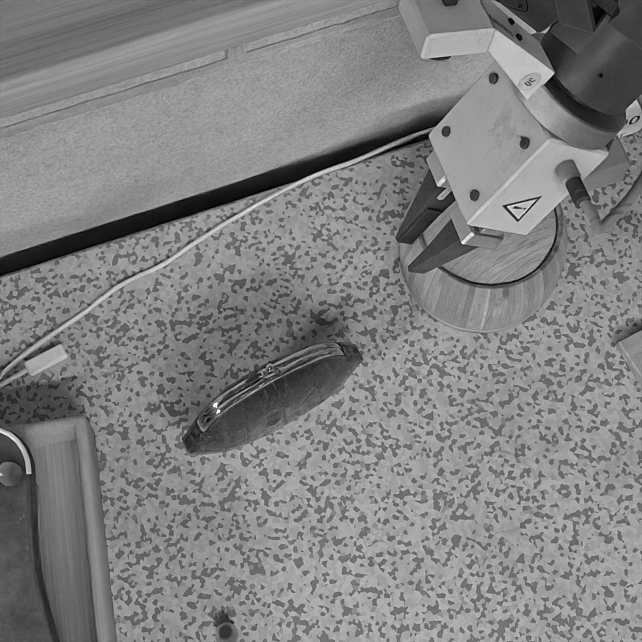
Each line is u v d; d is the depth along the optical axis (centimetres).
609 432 96.0
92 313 99.5
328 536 93.6
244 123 97.7
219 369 97.9
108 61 47.7
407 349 98.3
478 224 74.9
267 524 93.9
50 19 47.8
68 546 92.7
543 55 69.3
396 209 102.1
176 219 108.3
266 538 93.6
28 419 96.7
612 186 102.6
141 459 95.6
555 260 92.7
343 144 106.2
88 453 91.9
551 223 93.4
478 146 74.4
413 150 103.8
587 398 96.8
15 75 47.0
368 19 90.4
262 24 48.9
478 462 95.3
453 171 75.9
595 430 96.0
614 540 93.3
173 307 99.6
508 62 67.1
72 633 90.7
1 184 93.8
